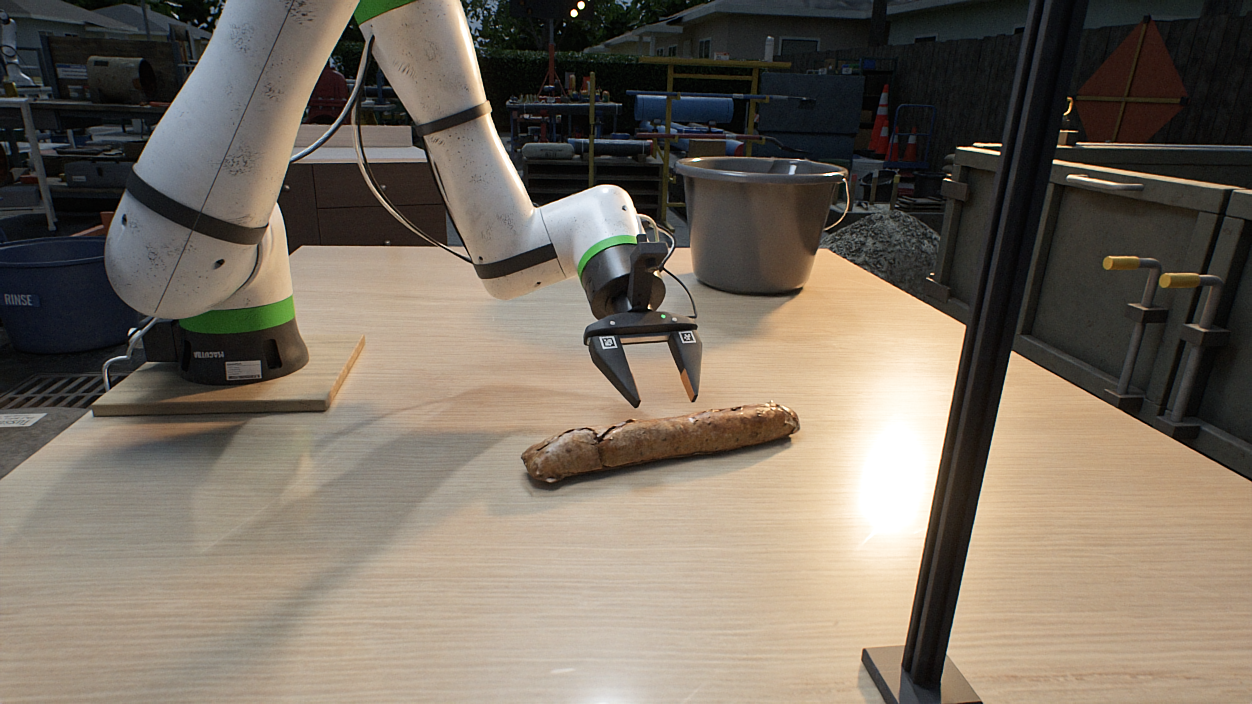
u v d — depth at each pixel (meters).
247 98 0.729
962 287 1.967
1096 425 0.988
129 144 6.200
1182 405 1.257
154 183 0.734
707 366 1.144
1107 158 1.962
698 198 1.500
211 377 0.964
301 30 0.725
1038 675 0.559
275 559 0.658
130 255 0.748
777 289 1.528
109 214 4.170
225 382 0.967
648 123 16.228
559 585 0.637
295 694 0.517
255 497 0.751
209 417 0.918
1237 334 1.226
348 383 1.033
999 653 0.579
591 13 14.107
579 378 1.079
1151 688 0.552
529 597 0.621
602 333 0.926
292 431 0.890
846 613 0.616
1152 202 1.382
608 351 0.906
